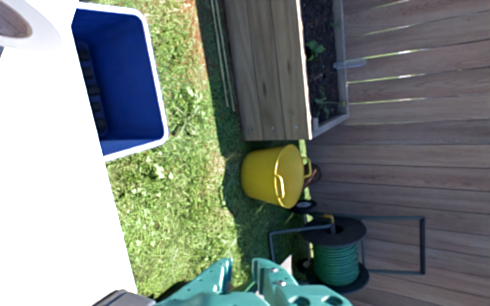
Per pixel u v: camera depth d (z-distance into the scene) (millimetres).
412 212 2147
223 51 1656
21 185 287
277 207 2192
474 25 1707
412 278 2270
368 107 2120
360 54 2058
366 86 2091
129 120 1064
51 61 306
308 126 1587
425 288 2238
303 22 1636
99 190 349
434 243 2124
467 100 1813
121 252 373
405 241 2227
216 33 1604
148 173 1290
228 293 100
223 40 1673
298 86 1558
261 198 1794
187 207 1476
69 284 324
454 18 1746
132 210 1231
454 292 2137
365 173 2253
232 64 1741
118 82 1041
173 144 1398
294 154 1908
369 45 2015
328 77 1944
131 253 1229
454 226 2028
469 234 1994
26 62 288
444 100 1874
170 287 1398
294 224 2420
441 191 2014
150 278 1306
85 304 338
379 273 2400
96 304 348
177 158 1419
